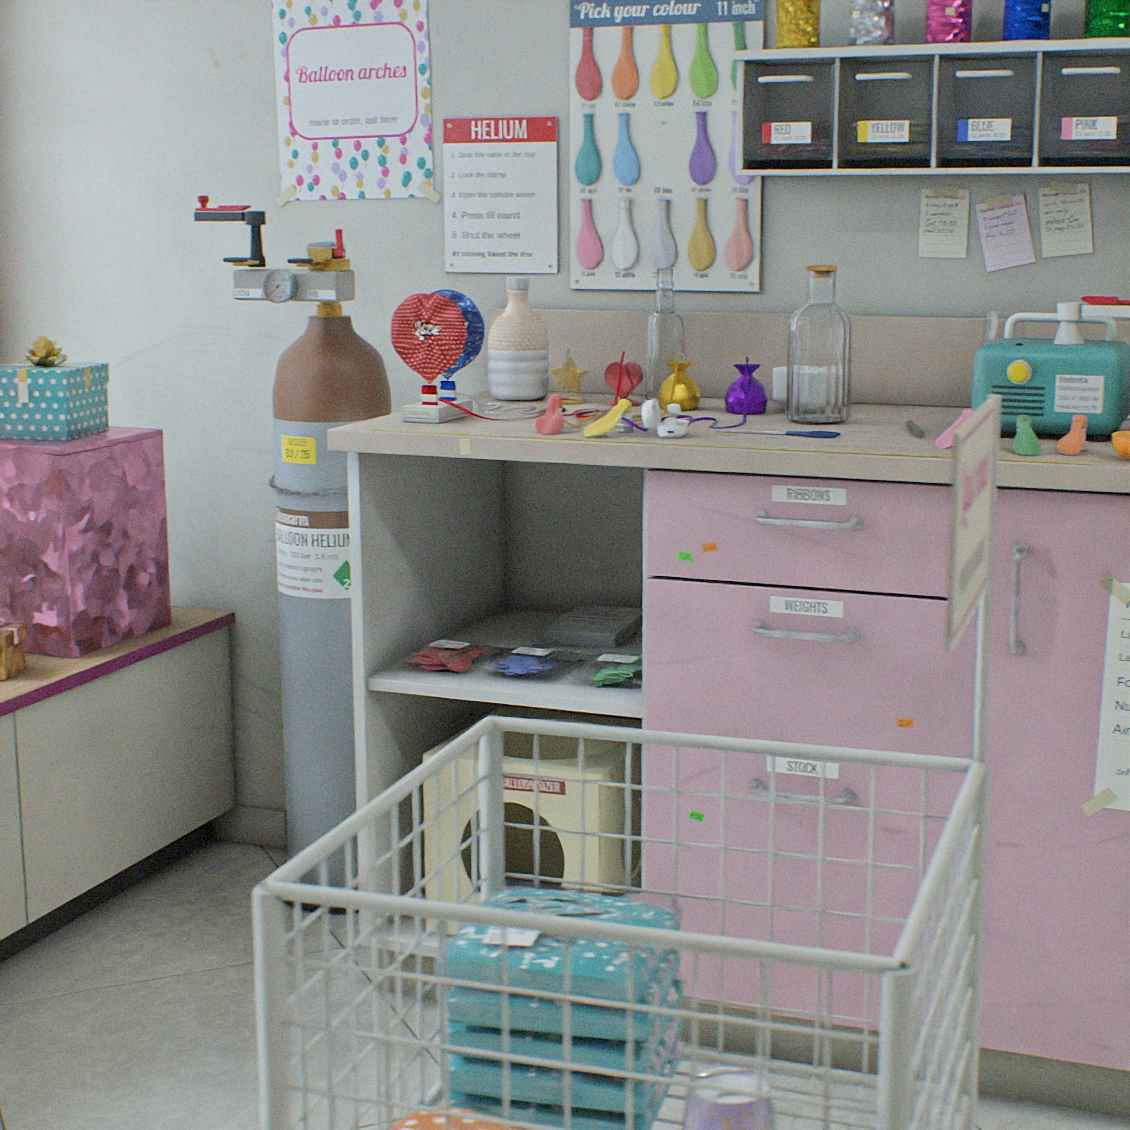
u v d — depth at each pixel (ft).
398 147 10.650
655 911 5.168
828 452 8.041
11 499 10.406
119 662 10.488
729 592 8.375
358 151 10.746
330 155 10.816
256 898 4.086
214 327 11.318
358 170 10.768
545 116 10.283
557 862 10.233
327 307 10.383
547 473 10.615
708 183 10.000
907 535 8.028
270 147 10.955
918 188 9.627
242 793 11.871
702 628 8.454
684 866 8.706
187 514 11.637
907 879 8.315
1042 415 8.351
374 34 10.576
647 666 8.589
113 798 10.602
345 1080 8.721
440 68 10.473
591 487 10.532
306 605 10.477
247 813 11.849
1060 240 9.409
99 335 11.633
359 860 9.439
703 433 8.688
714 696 8.494
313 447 10.277
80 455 10.349
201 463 11.530
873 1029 8.507
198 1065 8.877
